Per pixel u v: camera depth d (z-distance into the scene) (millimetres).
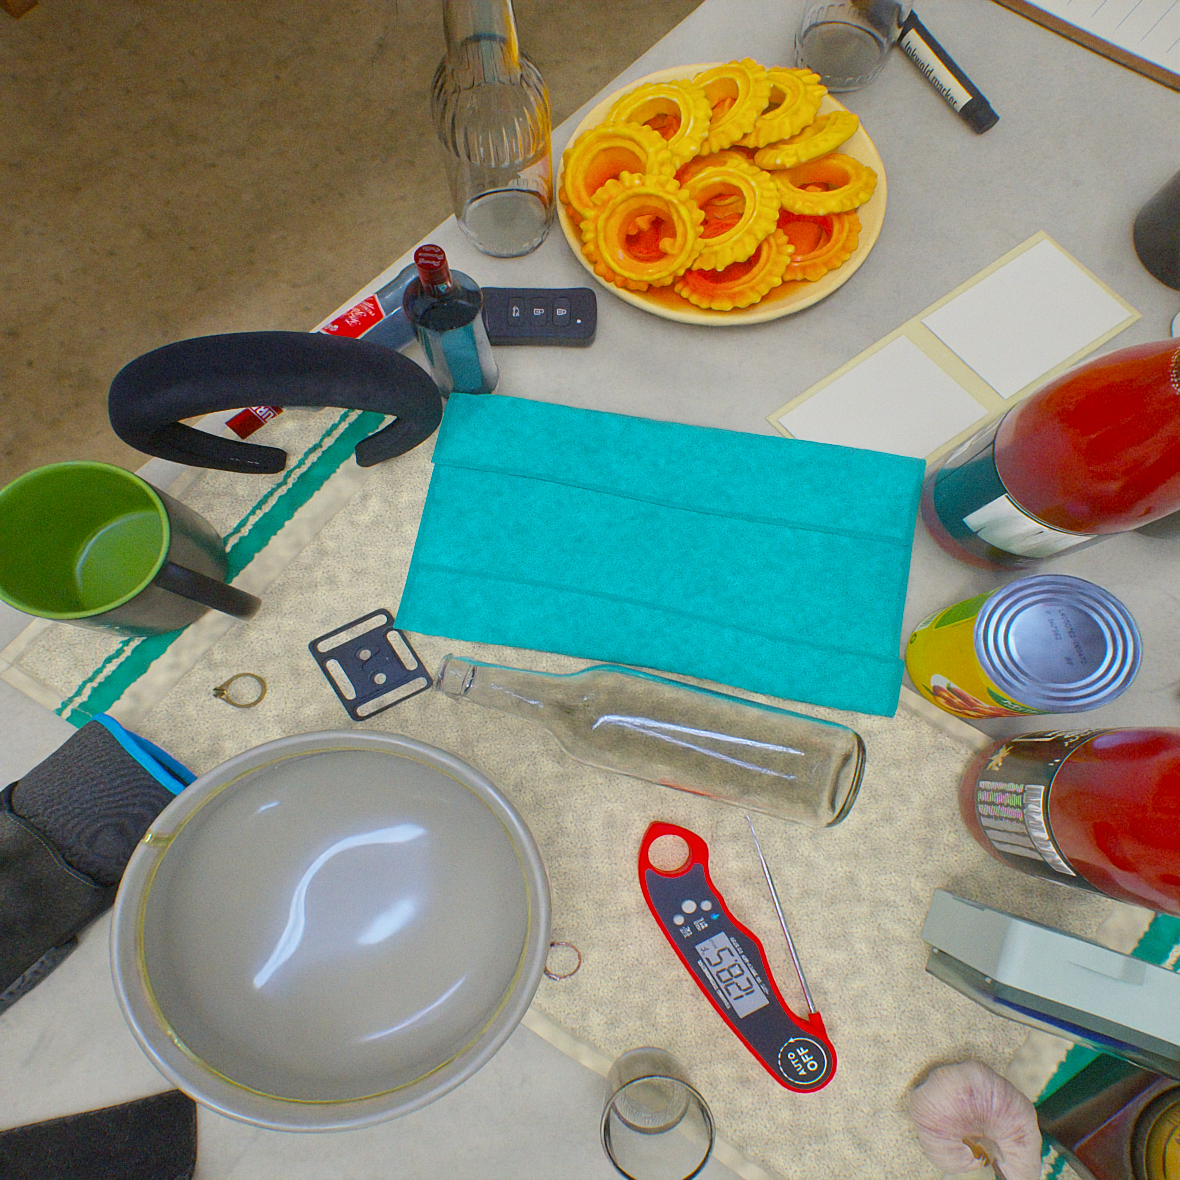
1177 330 616
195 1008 489
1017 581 486
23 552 529
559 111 1493
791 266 607
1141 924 544
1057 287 627
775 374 616
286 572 584
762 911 545
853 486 595
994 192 643
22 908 504
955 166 646
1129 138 650
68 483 522
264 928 526
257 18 1522
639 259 600
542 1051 534
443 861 534
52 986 541
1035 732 522
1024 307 624
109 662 573
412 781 532
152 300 1427
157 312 1423
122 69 1503
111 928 460
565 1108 528
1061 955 441
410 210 1458
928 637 546
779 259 588
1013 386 613
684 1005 535
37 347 1411
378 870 535
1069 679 475
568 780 559
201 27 1518
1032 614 482
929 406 610
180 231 1450
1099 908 546
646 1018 534
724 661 568
